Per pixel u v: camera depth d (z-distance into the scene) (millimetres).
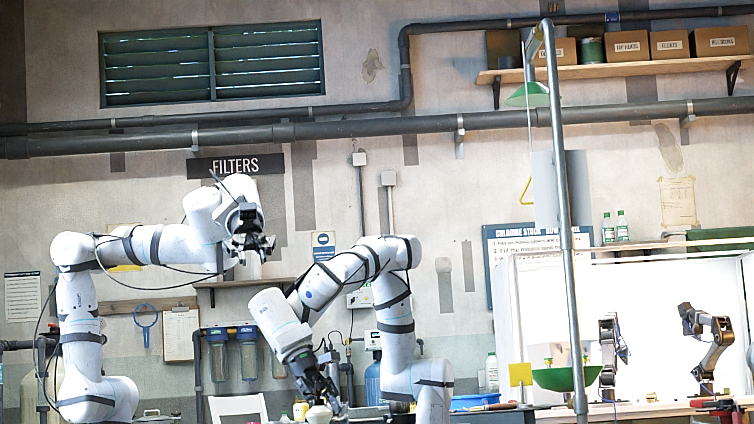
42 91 8166
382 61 8223
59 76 8181
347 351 7843
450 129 8002
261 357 7960
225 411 7019
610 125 8194
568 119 8007
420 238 8076
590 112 8004
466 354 7982
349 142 8152
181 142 7947
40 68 8186
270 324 3429
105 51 8326
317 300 3453
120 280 8011
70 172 8098
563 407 6576
